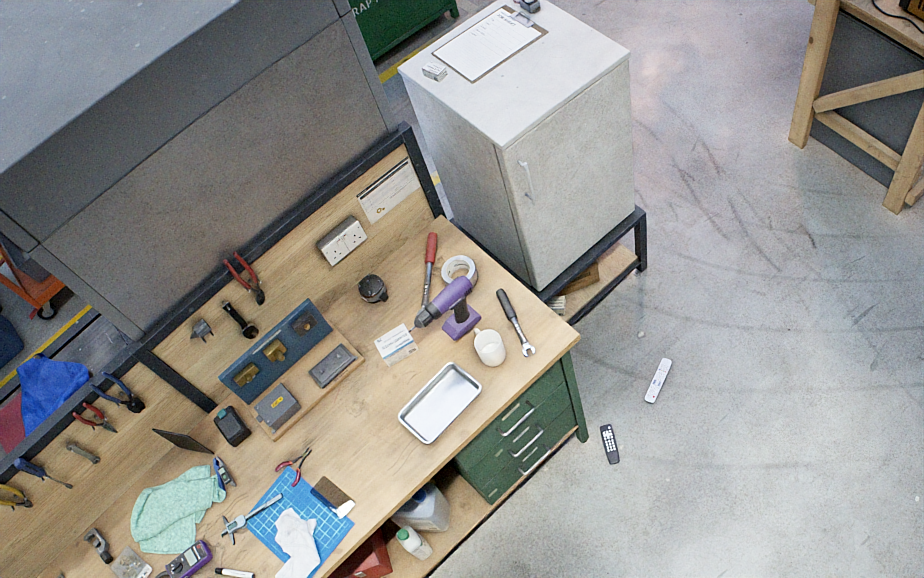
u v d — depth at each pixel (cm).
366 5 367.4
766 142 373.0
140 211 165.5
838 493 300.5
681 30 408.2
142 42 146.7
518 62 226.3
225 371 205.3
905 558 289.3
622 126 254.0
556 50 228.0
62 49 147.8
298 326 213.0
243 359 206.7
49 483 191.7
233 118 169.6
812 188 360.8
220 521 208.4
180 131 161.1
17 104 141.3
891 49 296.5
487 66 225.5
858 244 347.3
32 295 332.9
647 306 336.3
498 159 222.5
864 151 353.6
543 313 232.4
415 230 251.6
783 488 302.0
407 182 232.5
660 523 297.7
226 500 210.9
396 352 222.6
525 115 216.9
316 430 219.0
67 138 140.1
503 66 225.8
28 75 145.0
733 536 294.9
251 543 205.7
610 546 294.6
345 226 221.0
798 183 362.1
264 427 217.9
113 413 196.3
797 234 350.1
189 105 158.1
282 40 165.8
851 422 312.3
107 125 145.5
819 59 316.8
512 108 218.3
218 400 228.6
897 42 292.9
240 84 165.1
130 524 208.4
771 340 328.2
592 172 259.8
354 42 182.4
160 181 164.8
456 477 284.5
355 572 255.3
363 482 212.3
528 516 300.1
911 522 294.9
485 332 220.8
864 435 309.9
